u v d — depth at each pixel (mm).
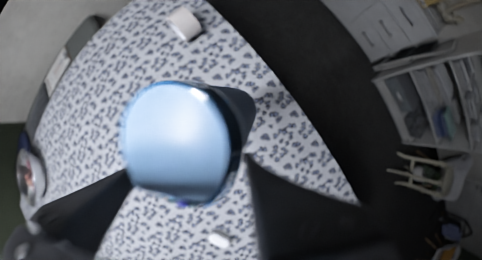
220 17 404
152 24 379
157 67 404
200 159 74
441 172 1164
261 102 451
